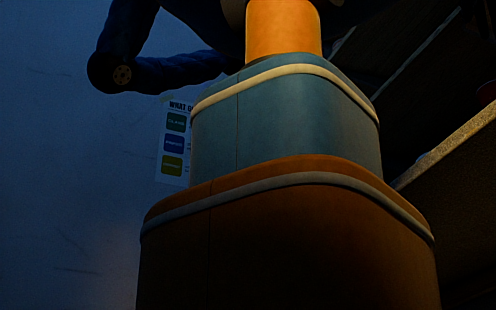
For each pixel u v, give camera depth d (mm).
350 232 544
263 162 593
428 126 1763
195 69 1332
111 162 1810
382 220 585
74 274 1626
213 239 586
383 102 1665
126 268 1681
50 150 1762
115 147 1837
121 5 1198
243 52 1006
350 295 515
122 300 1638
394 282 564
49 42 1925
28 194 1682
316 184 559
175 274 598
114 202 1757
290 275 524
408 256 608
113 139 1847
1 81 1808
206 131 716
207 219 601
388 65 1988
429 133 1794
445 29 1418
